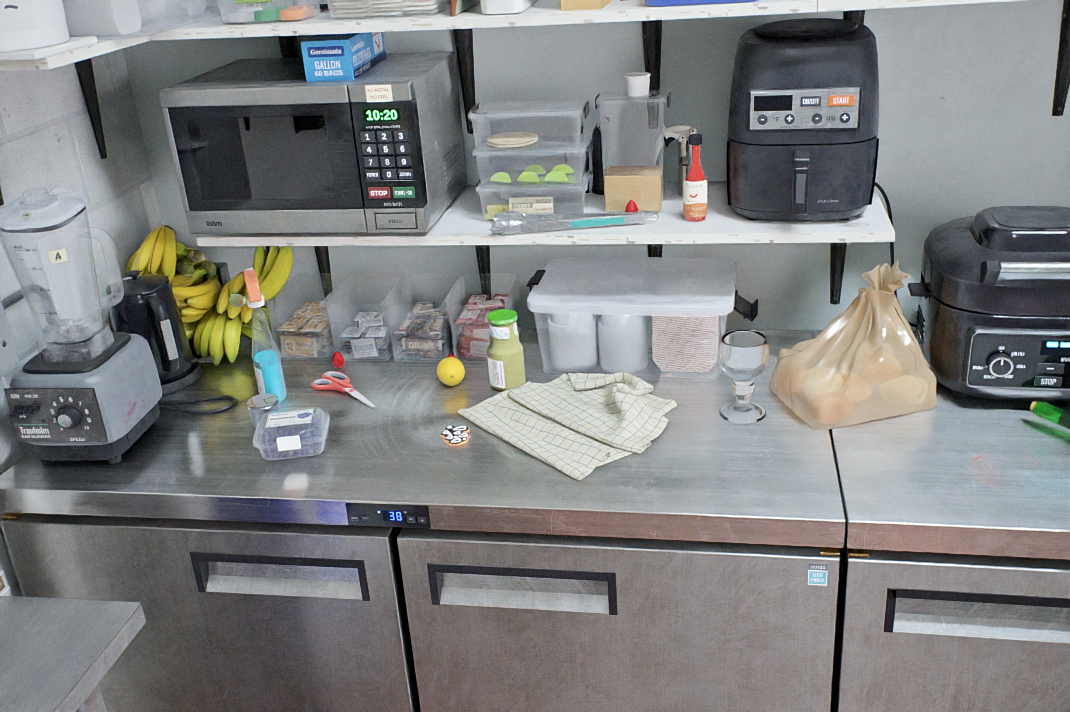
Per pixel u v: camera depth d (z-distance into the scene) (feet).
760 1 5.871
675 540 5.755
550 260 8.025
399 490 5.938
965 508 5.433
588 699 6.213
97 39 6.132
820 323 7.876
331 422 6.759
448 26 6.133
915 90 7.068
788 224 6.518
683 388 6.887
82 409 6.199
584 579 5.841
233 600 6.352
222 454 6.460
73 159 7.320
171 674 6.704
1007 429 6.144
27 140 6.845
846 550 5.588
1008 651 5.576
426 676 6.352
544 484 5.897
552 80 7.442
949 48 6.925
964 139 7.149
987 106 7.037
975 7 6.798
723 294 6.894
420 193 6.559
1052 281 5.965
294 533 6.061
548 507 5.678
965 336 6.243
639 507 5.623
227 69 7.205
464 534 5.936
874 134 6.269
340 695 6.538
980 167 7.210
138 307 7.090
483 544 5.862
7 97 6.661
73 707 4.641
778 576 5.622
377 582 6.106
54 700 4.559
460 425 6.609
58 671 4.729
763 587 5.668
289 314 8.615
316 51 6.449
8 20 5.407
